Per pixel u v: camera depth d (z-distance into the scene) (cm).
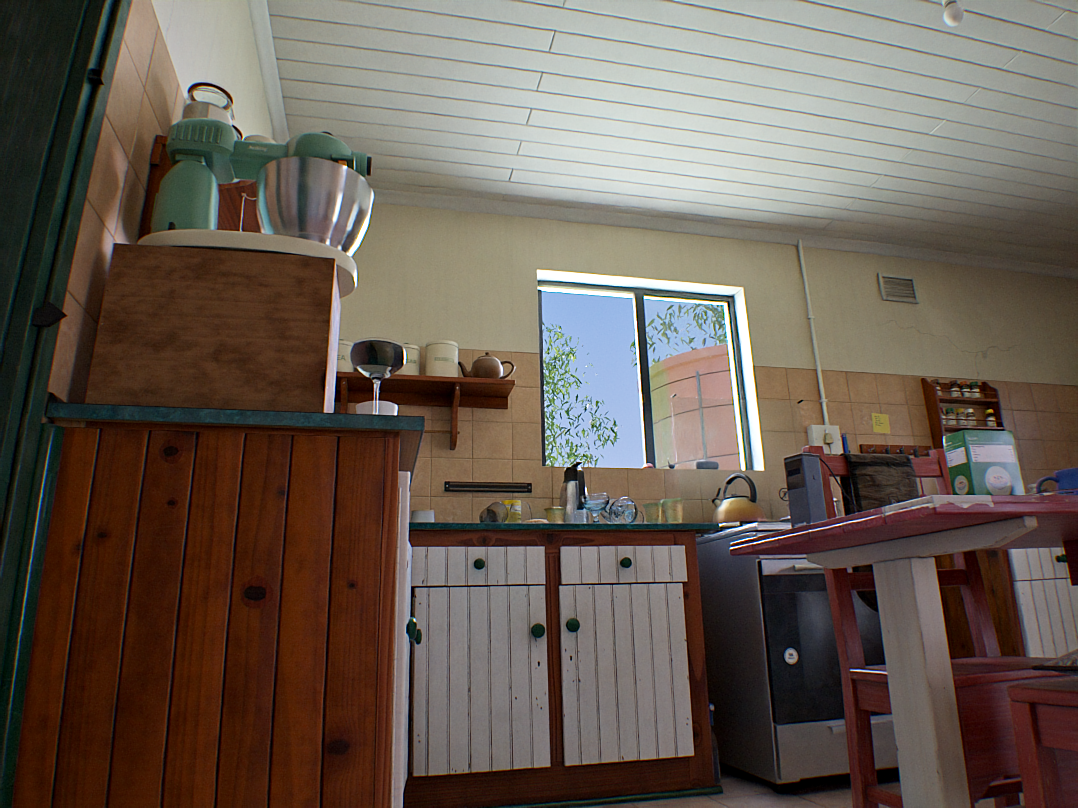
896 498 175.6
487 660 226.6
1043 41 244.1
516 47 247.2
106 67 112.1
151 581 99.1
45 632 94.1
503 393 308.5
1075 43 244.5
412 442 120.6
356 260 319.5
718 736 263.0
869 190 336.9
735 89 269.5
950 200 345.6
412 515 265.9
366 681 101.7
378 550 107.5
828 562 155.2
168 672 96.2
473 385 297.0
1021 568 280.3
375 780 98.0
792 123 289.1
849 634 161.1
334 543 106.5
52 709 91.6
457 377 292.4
